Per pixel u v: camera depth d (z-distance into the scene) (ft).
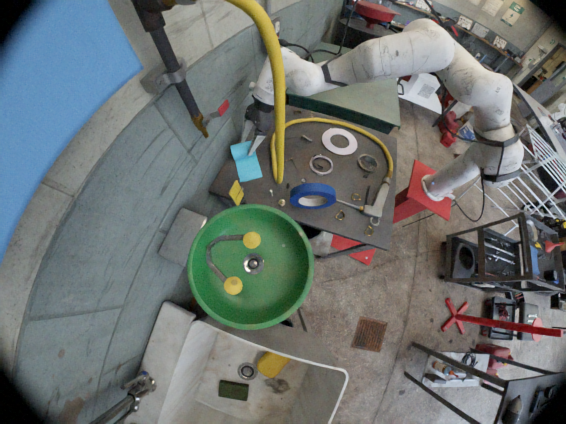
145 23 0.435
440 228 4.705
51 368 0.398
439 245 4.497
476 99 0.725
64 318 0.524
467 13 8.235
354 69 1.057
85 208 0.612
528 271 1.748
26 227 0.359
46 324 0.425
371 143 2.040
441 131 6.399
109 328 0.830
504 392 1.090
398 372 3.203
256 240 1.059
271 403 1.776
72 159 0.497
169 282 1.489
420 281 4.106
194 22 0.749
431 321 3.677
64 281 0.536
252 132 2.040
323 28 3.815
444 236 4.606
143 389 0.947
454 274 3.647
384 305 3.890
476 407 2.454
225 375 1.914
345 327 3.700
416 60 0.727
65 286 0.541
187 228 1.308
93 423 0.450
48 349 0.409
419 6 9.649
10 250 0.300
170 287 1.522
